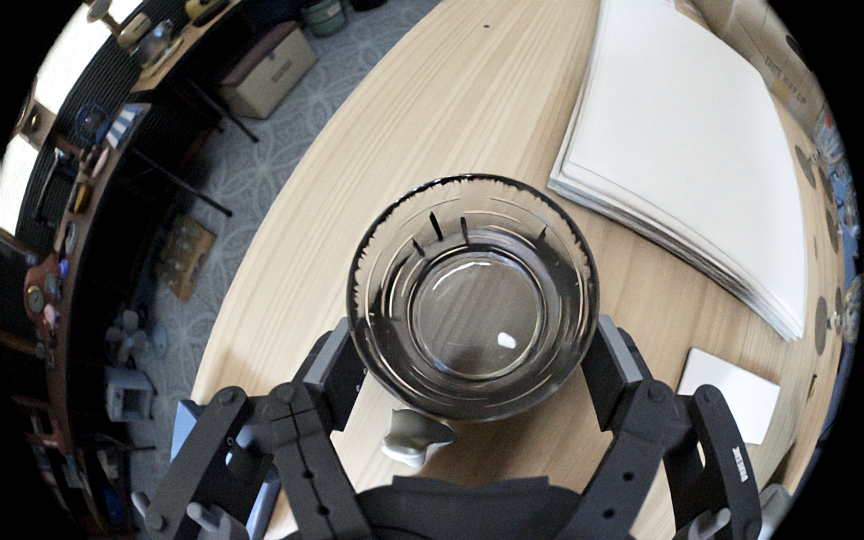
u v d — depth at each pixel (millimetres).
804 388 95
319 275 208
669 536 111
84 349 1045
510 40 236
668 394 59
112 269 1237
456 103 224
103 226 1083
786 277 113
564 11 242
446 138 217
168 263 1310
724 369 137
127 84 822
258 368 200
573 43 226
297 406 72
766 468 90
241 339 208
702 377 141
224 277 1246
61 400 464
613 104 170
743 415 120
